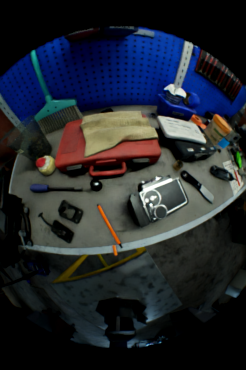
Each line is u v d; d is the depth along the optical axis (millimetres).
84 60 137
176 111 320
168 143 340
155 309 162
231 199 274
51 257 936
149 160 275
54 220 265
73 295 196
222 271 640
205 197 276
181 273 838
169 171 316
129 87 327
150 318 133
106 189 299
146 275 235
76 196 294
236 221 815
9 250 145
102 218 274
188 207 277
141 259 256
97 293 209
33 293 554
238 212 984
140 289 215
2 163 504
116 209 282
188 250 948
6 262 94
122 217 275
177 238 1016
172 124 284
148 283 223
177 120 295
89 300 192
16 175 327
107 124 290
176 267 884
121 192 296
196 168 320
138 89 340
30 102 224
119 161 287
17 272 681
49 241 248
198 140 274
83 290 211
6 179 354
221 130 242
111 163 294
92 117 318
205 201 280
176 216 270
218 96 211
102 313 157
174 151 321
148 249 997
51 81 182
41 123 317
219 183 300
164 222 267
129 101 418
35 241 243
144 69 214
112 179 309
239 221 796
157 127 383
